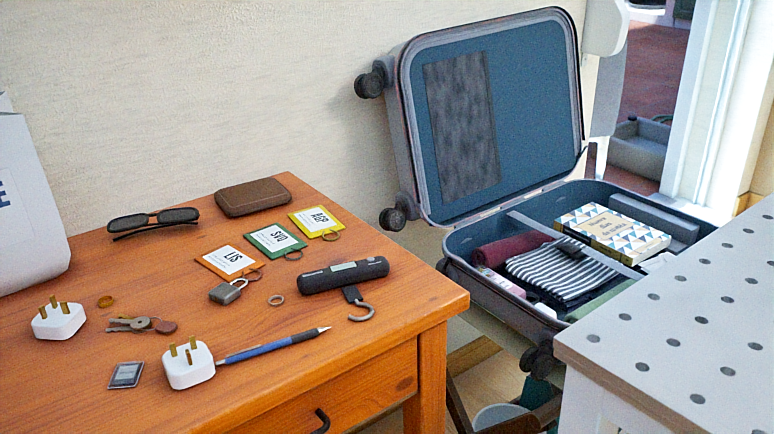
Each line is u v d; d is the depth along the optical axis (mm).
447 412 1693
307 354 743
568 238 1326
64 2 898
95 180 1017
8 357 756
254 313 816
